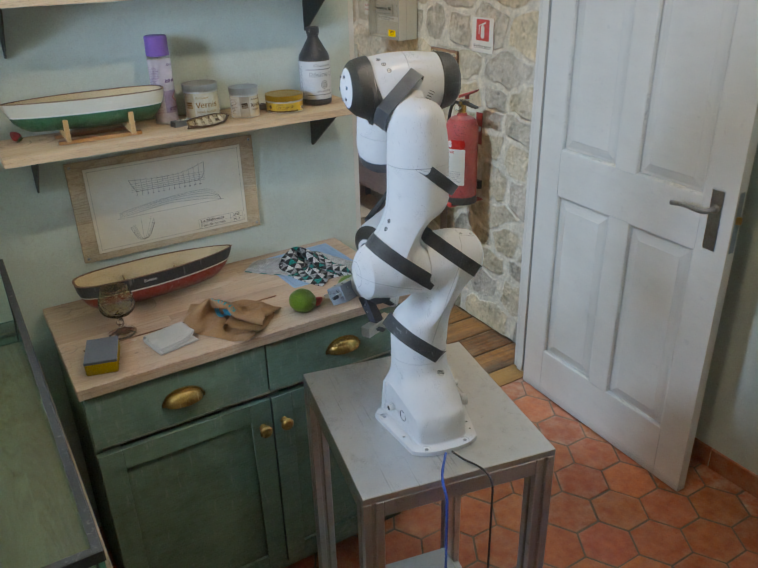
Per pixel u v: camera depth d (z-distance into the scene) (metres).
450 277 1.320
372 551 1.314
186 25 1.818
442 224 3.510
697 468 2.525
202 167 1.966
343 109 1.916
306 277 2.010
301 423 1.925
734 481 2.446
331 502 1.755
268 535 2.002
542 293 2.787
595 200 2.421
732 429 2.410
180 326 1.741
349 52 2.083
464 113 3.061
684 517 2.316
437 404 1.370
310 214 2.214
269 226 2.155
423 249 1.294
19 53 1.648
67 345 1.713
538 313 2.839
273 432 1.891
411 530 2.293
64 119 1.620
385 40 3.630
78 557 0.896
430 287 1.319
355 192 2.272
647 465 2.505
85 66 1.730
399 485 1.285
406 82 1.223
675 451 2.373
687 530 2.266
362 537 1.305
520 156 2.981
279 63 1.984
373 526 1.298
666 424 2.380
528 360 2.972
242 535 1.961
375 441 1.398
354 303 1.875
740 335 2.294
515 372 3.099
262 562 2.028
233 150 1.995
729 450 2.442
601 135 2.334
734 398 2.373
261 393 1.808
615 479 2.485
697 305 2.155
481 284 3.453
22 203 1.769
